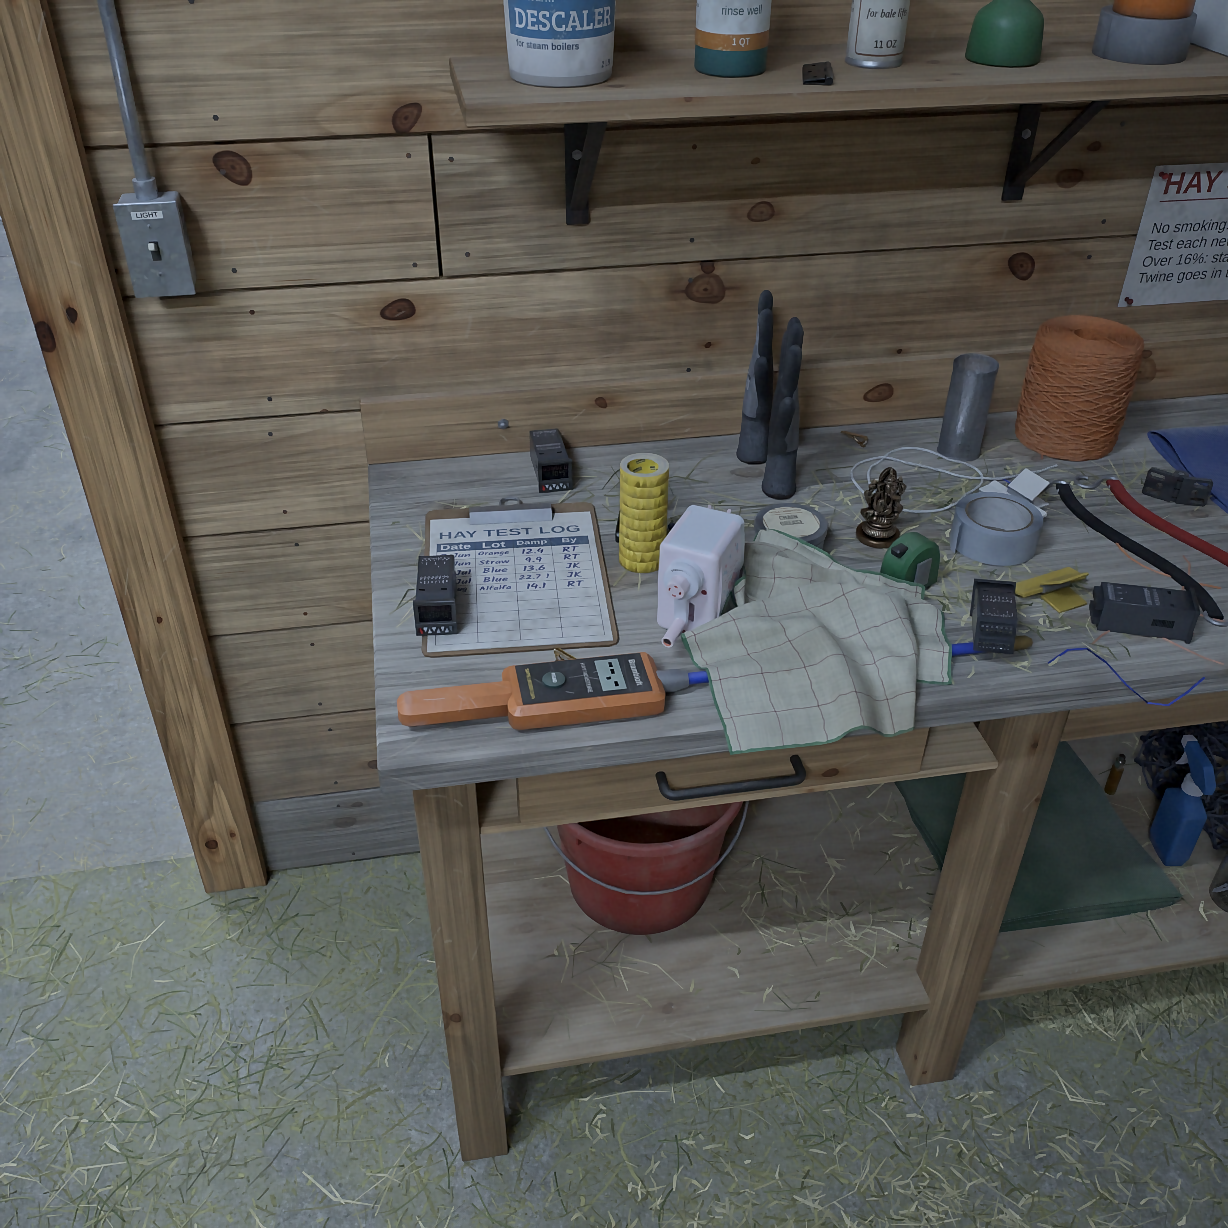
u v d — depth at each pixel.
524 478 1.692
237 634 1.888
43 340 1.527
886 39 1.373
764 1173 1.758
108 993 2.004
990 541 1.500
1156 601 1.384
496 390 1.693
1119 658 1.369
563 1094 1.859
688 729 1.269
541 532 1.568
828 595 1.384
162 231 1.449
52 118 1.377
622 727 1.271
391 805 2.164
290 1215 1.706
